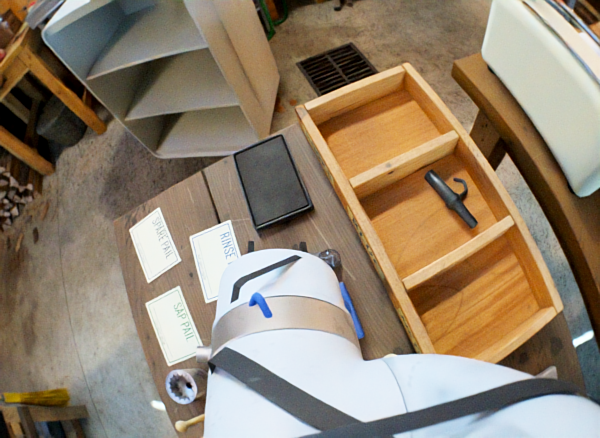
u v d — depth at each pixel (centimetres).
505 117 37.1
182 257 41.9
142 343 38.7
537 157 34.4
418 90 39.9
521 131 36.0
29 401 71.1
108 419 101.9
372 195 39.2
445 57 133.3
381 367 12.3
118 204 137.4
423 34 140.7
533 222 100.7
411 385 10.7
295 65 145.3
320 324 14.1
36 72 101.4
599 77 20.0
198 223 43.2
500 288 32.3
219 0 74.7
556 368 27.3
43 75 105.5
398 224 37.4
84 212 140.9
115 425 100.6
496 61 35.6
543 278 27.8
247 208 41.0
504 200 31.7
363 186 36.3
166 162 139.4
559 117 27.8
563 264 92.2
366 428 6.6
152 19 90.6
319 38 149.9
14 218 156.8
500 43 32.5
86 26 79.9
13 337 125.5
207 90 107.2
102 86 96.4
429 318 33.0
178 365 36.9
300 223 40.6
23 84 140.8
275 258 19.4
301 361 12.2
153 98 112.3
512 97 38.0
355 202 34.9
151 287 41.3
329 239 39.2
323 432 7.3
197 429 33.4
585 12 109.9
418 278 31.1
